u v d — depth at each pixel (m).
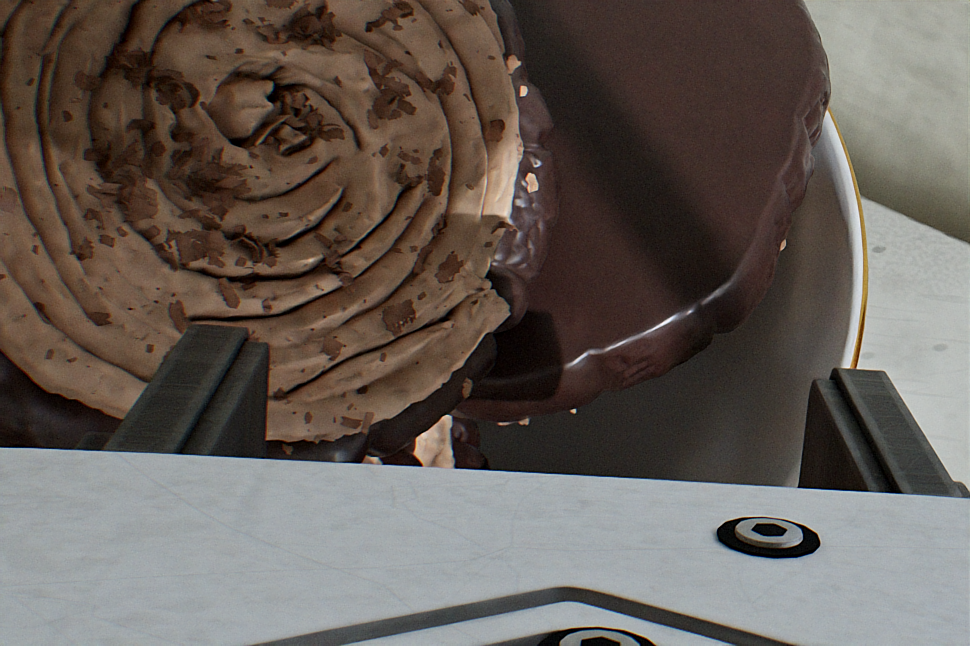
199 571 0.087
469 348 0.268
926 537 0.105
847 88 0.471
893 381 0.429
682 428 0.355
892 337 0.438
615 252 0.305
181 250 0.243
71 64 0.236
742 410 0.341
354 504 0.098
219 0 0.252
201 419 0.146
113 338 0.236
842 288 0.318
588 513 0.101
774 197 0.311
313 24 0.259
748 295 0.309
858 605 0.093
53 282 0.232
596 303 0.300
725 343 0.357
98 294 0.235
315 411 0.252
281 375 0.250
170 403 0.145
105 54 0.239
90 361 0.233
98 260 0.236
